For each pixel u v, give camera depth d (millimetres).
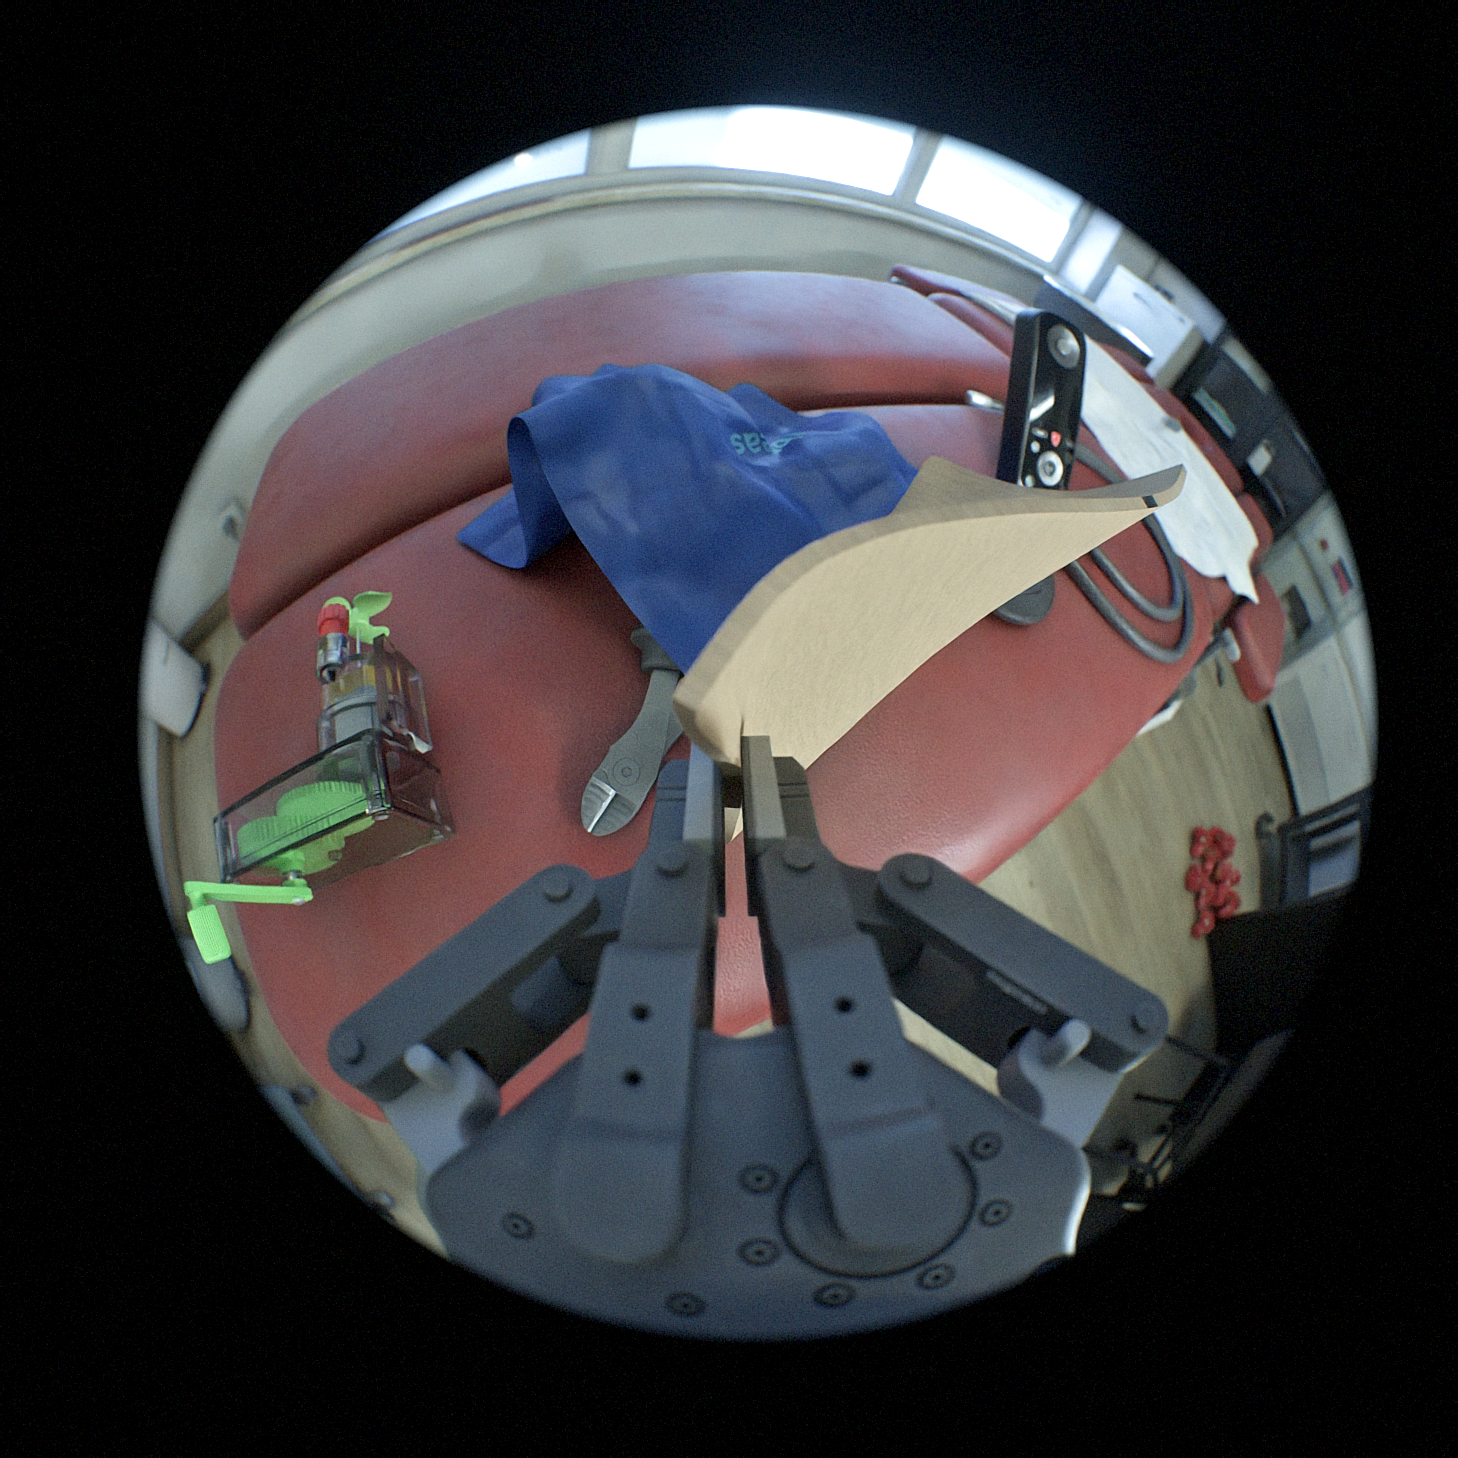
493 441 267
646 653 203
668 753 207
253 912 134
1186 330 720
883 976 54
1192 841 1033
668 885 75
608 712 208
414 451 247
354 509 232
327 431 244
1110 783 1027
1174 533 388
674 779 107
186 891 58
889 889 73
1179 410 703
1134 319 922
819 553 80
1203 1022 833
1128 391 549
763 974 191
